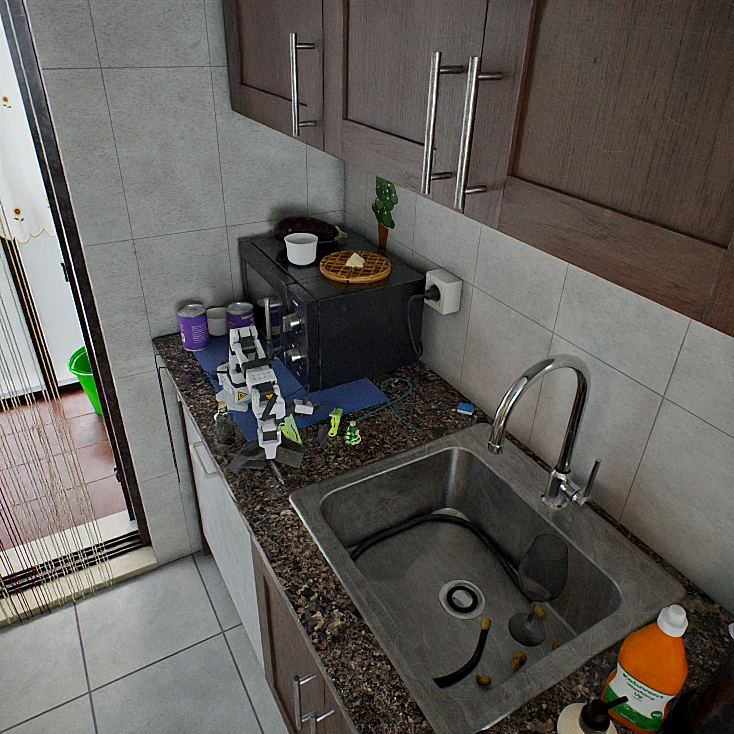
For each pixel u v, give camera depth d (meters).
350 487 1.184
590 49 0.571
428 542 1.281
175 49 1.371
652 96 0.528
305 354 1.372
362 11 0.891
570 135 0.616
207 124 1.484
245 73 1.362
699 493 0.954
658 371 0.966
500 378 1.330
